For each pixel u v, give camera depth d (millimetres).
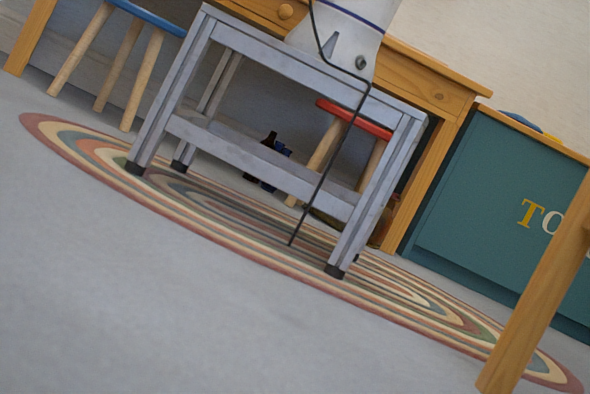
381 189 2279
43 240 1450
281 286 1958
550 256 1892
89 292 1316
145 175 2404
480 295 3466
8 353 994
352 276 2454
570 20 3842
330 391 1417
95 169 2163
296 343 1585
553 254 1886
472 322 2688
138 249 1679
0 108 2375
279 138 3757
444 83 3264
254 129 3734
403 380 1696
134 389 1063
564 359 2931
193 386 1161
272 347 1492
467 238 3447
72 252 1463
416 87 3253
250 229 2397
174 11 3637
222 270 1838
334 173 3790
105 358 1111
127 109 3041
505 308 3454
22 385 938
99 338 1164
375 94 2275
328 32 2421
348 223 2289
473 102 3411
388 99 2272
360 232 2287
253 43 2302
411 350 1973
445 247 3441
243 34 2304
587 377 2804
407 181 3660
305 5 3168
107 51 3626
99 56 3612
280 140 3758
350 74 2315
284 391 1312
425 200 3441
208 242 2028
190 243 1932
